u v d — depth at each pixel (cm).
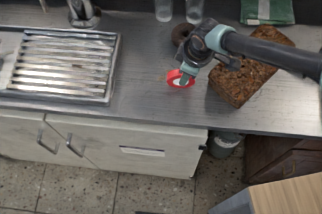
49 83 86.1
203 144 92.9
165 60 91.2
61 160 148.5
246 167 163.9
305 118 83.1
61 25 97.2
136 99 87.0
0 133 111.6
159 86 88.2
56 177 169.2
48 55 92.6
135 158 123.2
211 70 82.6
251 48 50.2
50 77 89.8
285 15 93.0
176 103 86.1
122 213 161.1
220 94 84.9
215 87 84.2
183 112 85.0
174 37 89.2
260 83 80.8
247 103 85.3
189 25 90.1
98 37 91.1
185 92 87.2
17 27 93.7
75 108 86.6
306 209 71.6
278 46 46.9
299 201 72.3
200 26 59.1
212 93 86.8
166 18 96.7
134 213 160.9
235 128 82.9
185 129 87.0
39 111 88.7
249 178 156.3
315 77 44.5
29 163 172.6
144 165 134.7
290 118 83.3
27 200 165.1
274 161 117.9
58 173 170.0
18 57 89.6
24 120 91.8
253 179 147.6
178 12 97.4
